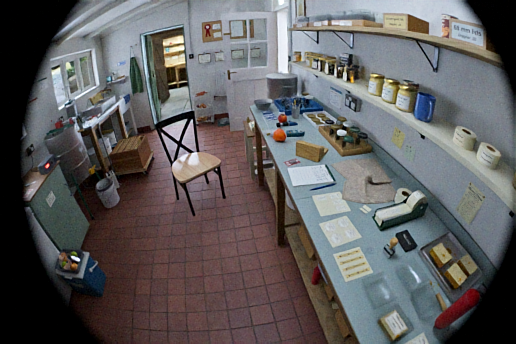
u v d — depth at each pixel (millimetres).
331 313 1094
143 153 2683
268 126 1595
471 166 442
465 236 620
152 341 992
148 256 1654
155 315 1186
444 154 758
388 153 1167
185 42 3431
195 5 3101
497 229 461
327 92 1824
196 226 2003
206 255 1723
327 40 1614
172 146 3420
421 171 921
